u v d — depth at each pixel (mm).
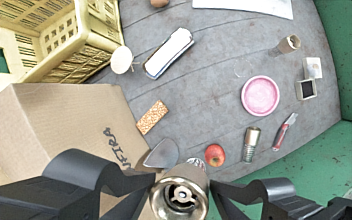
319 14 409
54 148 68
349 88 436
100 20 152
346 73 425
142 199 53
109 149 172
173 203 77
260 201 58
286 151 468
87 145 123
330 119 513
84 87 145
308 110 465
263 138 430
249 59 374
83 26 107
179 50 301
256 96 387
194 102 352
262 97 393
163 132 338
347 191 220
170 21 290
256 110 391
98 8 140
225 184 78
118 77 271
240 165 420
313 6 404
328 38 433
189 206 80
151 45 286
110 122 201
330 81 480
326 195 241
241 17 341
